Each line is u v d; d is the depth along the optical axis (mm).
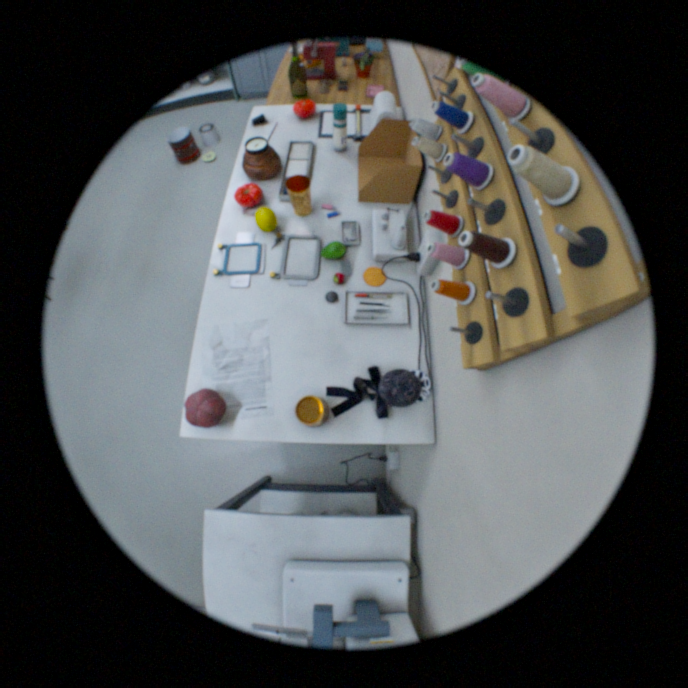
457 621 476
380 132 939
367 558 793
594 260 210
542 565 282
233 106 2502
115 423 1560
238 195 907
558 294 308
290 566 733
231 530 806
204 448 1541
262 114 1078
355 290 849
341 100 1204
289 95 1216
